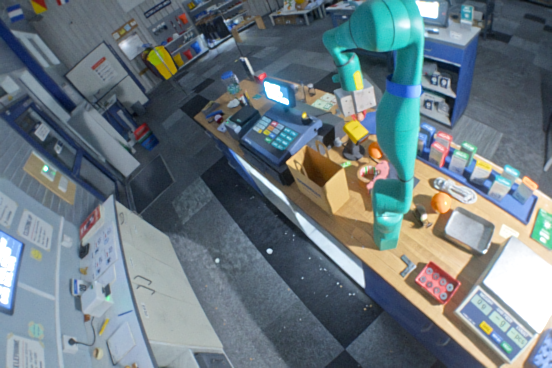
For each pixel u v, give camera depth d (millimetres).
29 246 1063
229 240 2219
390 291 889
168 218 2726
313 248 1879
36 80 2443
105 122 3596
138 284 1294
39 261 1079
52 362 714
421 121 2191
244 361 1533
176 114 4468
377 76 2877
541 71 1886
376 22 285
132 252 1513
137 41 5434
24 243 1033
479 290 535
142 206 3082
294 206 1521
